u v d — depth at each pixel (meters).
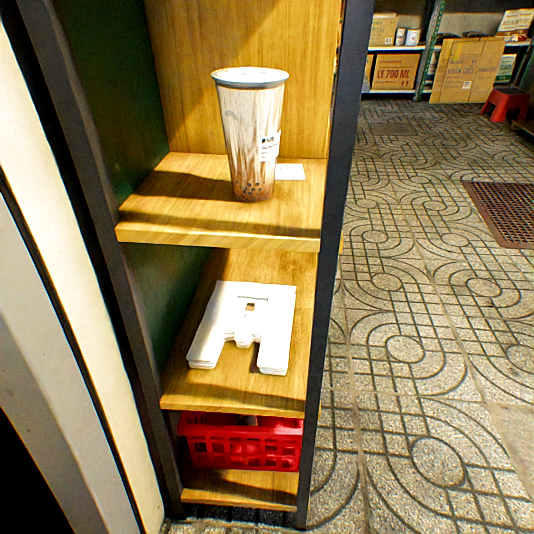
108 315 0.585
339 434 1.130
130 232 0.495
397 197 2.452
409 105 4.373
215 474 0.938
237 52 0.628
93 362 0.553
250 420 0.991
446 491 1.020
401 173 2.777
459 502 1.001
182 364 0.771
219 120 0.689
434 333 1.470
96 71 0.476
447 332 1.476
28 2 0.365
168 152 0.722
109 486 0.639
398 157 3.043
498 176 2.716
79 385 0.524
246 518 0.957
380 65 4.340
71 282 0.488
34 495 1.007
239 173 0.535
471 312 1.572
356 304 1.598
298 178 0.635
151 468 0.822
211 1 0.595
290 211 0.541
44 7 0.365
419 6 4.386
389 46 4.243
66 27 0.392
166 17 0.611
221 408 0.699
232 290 0.926
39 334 0.438
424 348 1.407
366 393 1.244
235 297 0.904
